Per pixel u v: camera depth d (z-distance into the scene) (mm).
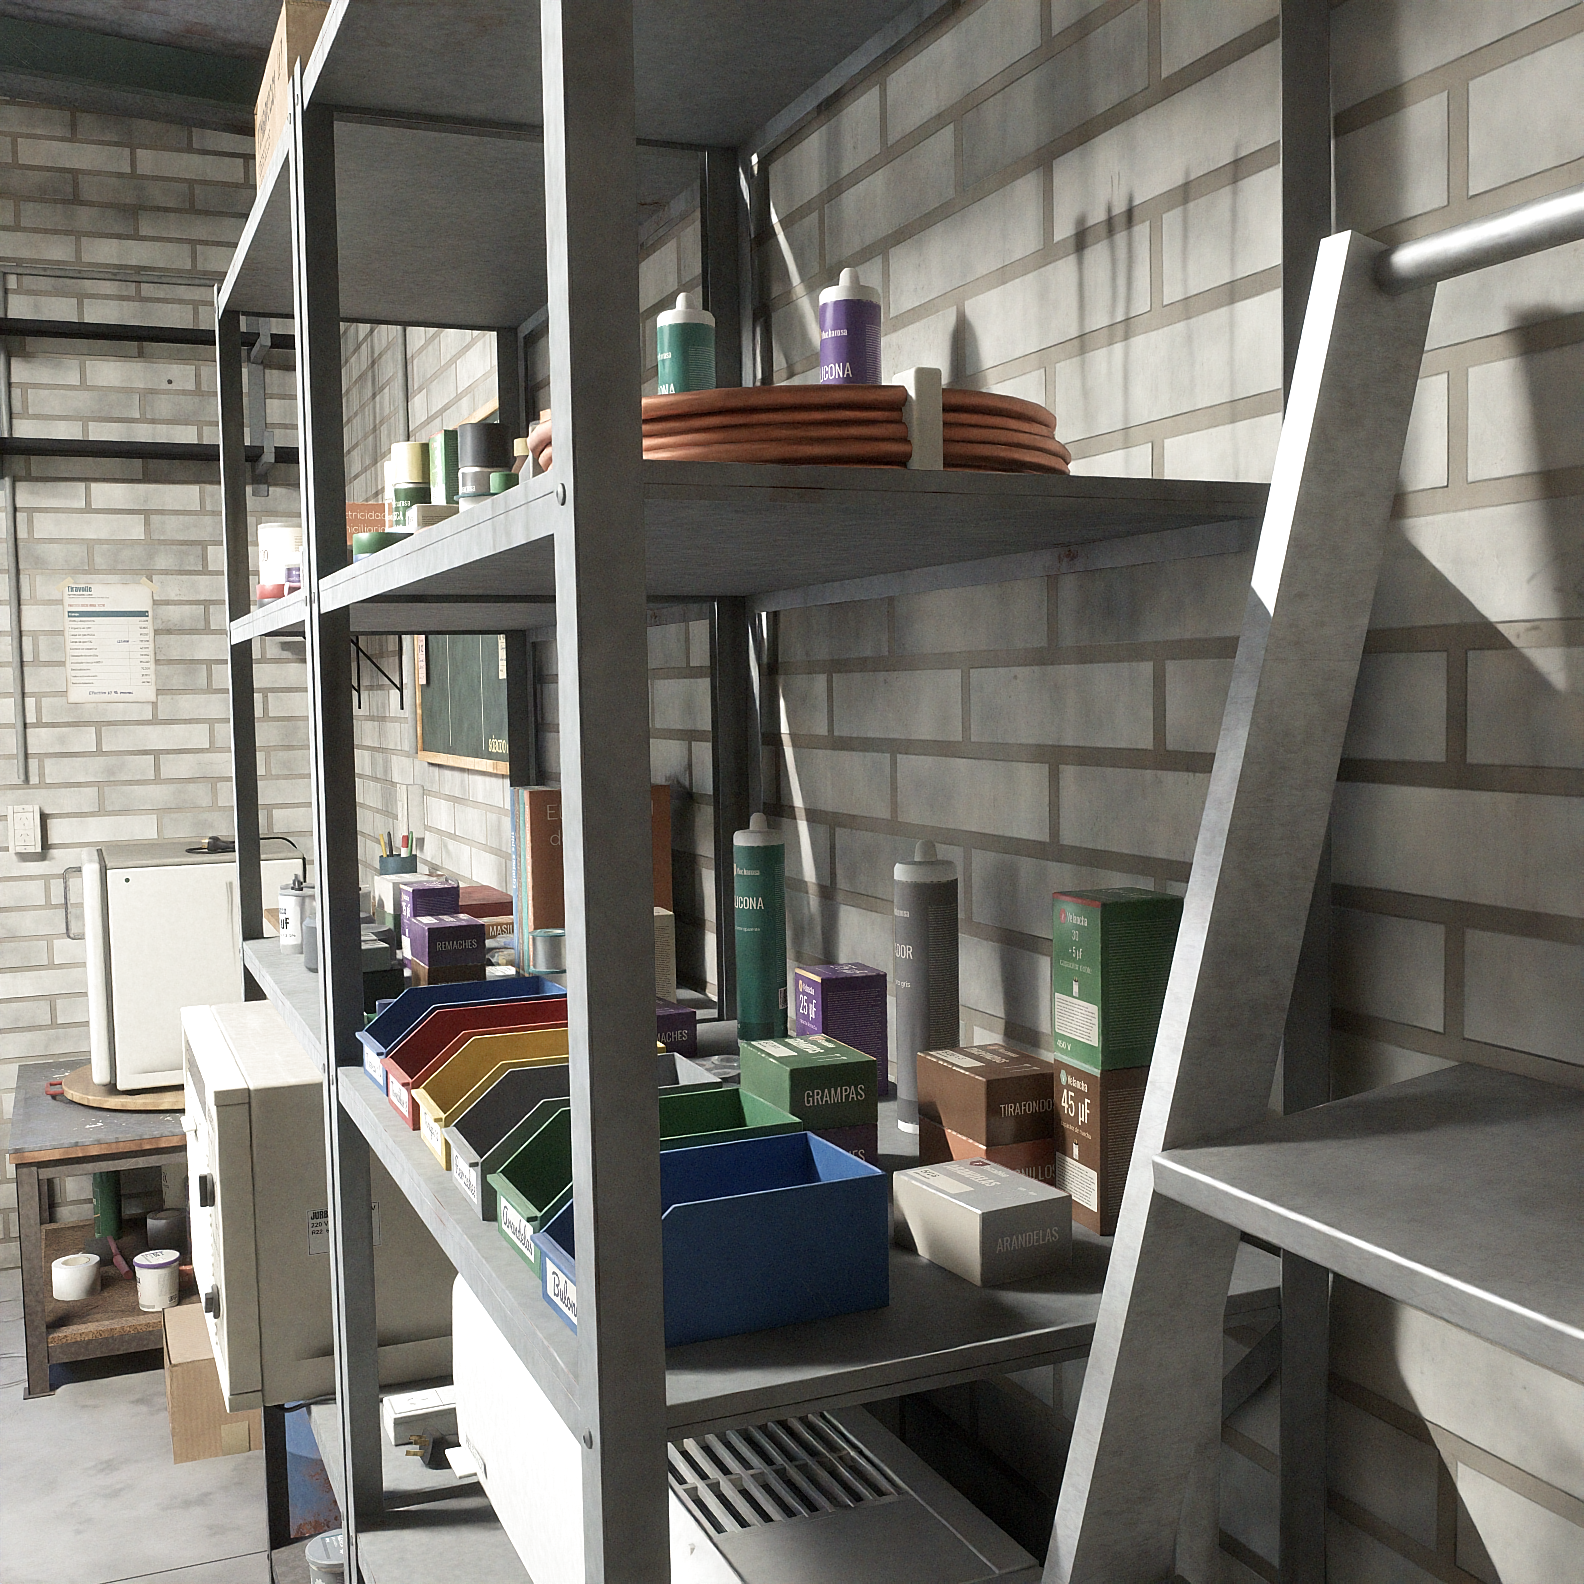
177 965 3624
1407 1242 686
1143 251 1149
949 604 1423
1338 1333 1016
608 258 787
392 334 3656
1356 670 855
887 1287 961
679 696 2054
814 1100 1172
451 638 3167
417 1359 2004
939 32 1394
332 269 1602
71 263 4082
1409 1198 731
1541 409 847
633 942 811
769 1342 912
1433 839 928
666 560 1278
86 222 4090
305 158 1587
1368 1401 994
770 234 1736
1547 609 849
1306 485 833
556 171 790
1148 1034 1077
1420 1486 957
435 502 2108
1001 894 1365
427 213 1963
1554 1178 732
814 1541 1063
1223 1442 1125
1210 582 1099
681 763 2058
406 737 3704
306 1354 1952
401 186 1856
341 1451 1701
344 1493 1696
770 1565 1034
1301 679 842
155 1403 3348
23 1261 3366
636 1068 815
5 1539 2805
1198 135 1088
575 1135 833
